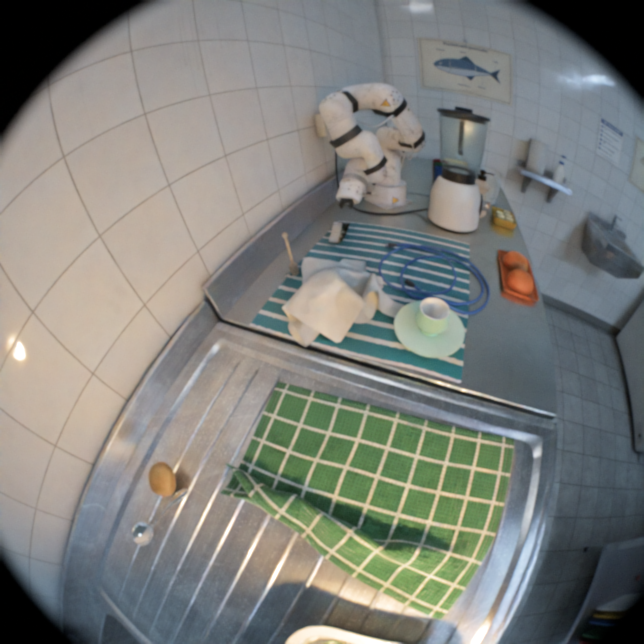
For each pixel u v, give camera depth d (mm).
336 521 262
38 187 93
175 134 259
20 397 135
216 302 483
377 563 234
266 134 447
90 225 205
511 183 1103
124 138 182
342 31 400
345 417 364
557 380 1220
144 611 153
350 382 395
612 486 687
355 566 235
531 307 452
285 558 250
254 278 576
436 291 500
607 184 635
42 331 172
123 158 202
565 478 860
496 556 209
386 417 357
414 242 618
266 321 494
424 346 404
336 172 755
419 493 286
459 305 471
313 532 265
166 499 298
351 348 435
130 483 304
